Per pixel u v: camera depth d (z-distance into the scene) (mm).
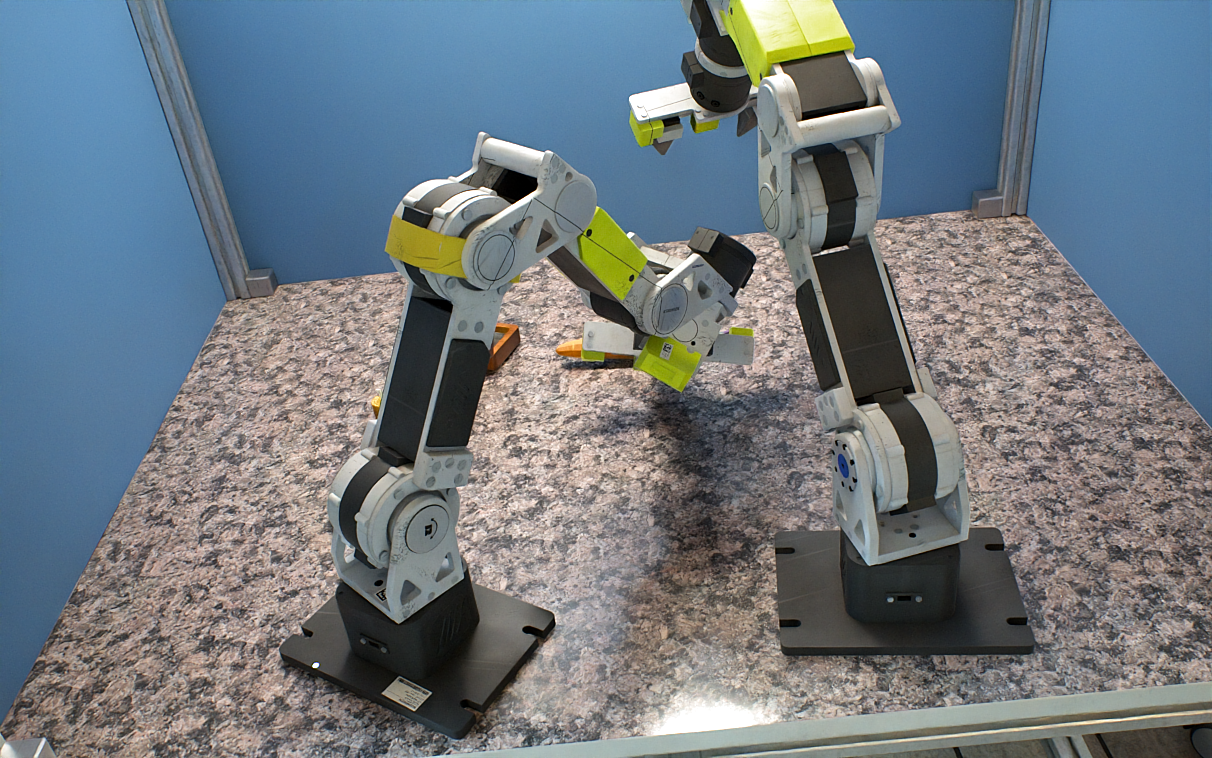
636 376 1142
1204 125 932
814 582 852
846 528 805
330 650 845
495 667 813
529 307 1291
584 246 794
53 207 984
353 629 817
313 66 1257
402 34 1241
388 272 1405
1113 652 777
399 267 747
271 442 1109
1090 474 939
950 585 788
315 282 1406
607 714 777
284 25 1231
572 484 1001
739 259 949
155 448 1122
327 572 935
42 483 918
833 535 895
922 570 779
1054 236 1279
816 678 785
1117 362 1074
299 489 1038
